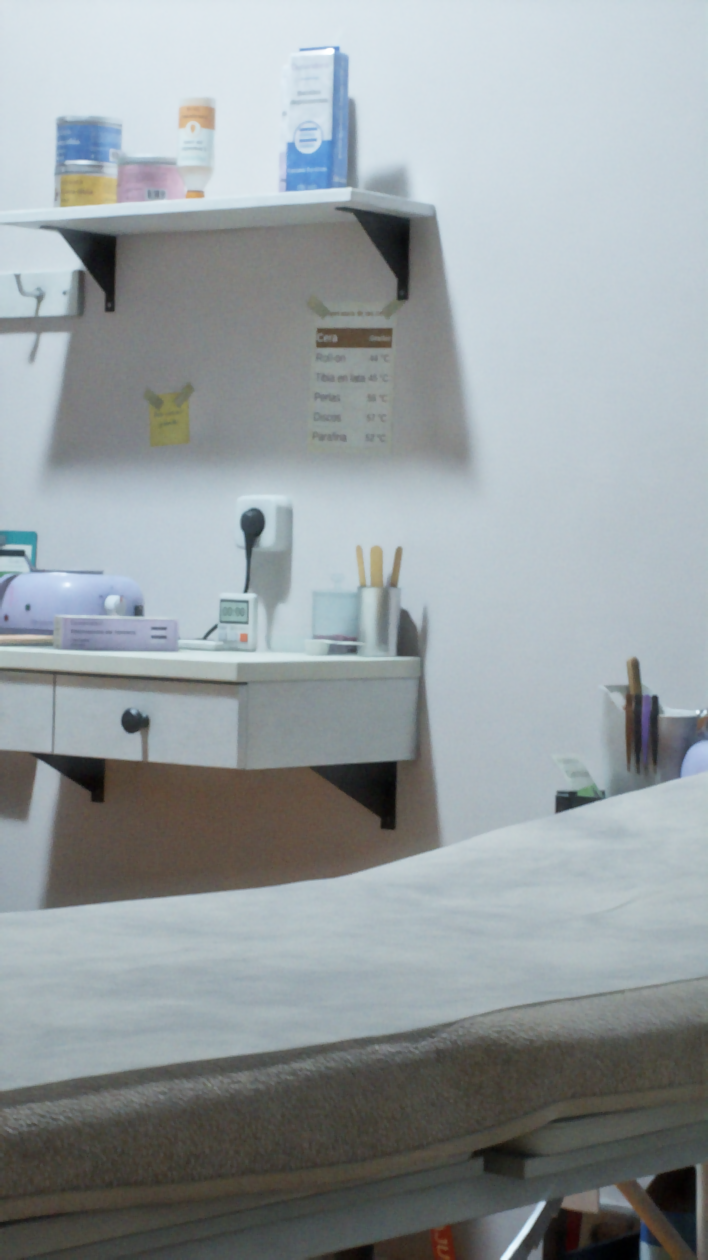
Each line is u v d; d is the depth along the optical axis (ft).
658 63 12.649
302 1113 5.733
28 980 6.691
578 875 8.761
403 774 13.466
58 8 14.739
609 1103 6.356
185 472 14.245
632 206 12.728
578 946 7.562
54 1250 5.371
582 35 12.880
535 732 13.033
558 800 11.594
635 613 12.722
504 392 13.129
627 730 11.570
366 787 13.357
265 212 13.352
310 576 13.787
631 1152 6.614
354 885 8.577
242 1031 5.990
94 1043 5.841
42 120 14.805
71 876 14.695
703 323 12.518
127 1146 5.355
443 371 13.329
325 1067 5.855
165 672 12.595
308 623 13.795
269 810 13.936
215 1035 5.931
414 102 13.423
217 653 13.185
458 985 6.797
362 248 13.602
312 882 8.668
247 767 12.451
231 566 14.073
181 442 14.258
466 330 13.252
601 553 12.825
